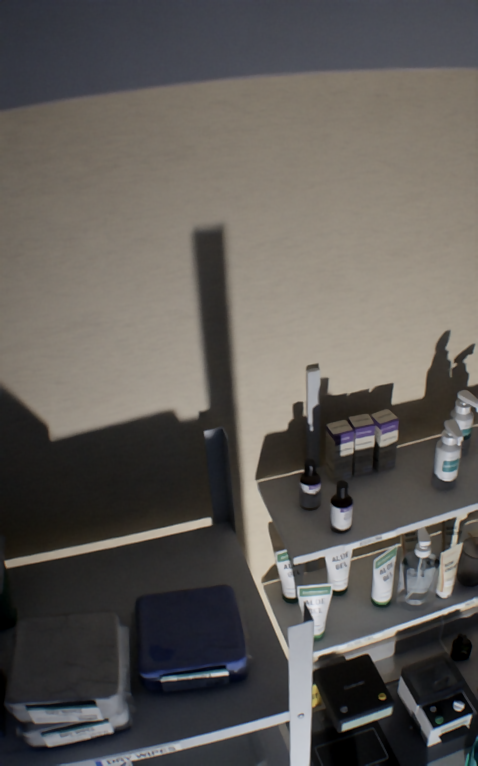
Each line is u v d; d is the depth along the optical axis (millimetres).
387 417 1277
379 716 1352
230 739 1230
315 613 1290
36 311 1036
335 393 1287
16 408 1105
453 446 1216
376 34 487
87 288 1044
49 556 1277
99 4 421
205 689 979
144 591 1159
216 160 1007
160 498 1286
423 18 490
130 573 1197
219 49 461
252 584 1166
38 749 879
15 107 439
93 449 1189
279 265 1125
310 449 1317
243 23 456
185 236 1052
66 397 1124
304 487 1212
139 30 438
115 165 965
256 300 1143
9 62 422
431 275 1224
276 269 1126
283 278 1138
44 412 1125
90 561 1225
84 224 994
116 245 1026
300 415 1288
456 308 1278
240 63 471
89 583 1177
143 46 445
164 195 1010
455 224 1186
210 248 1074
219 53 463
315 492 1216
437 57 509
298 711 937
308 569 1490
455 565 1362
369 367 1282
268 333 1181
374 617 1366
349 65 494
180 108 952
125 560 1226
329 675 1422
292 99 993
